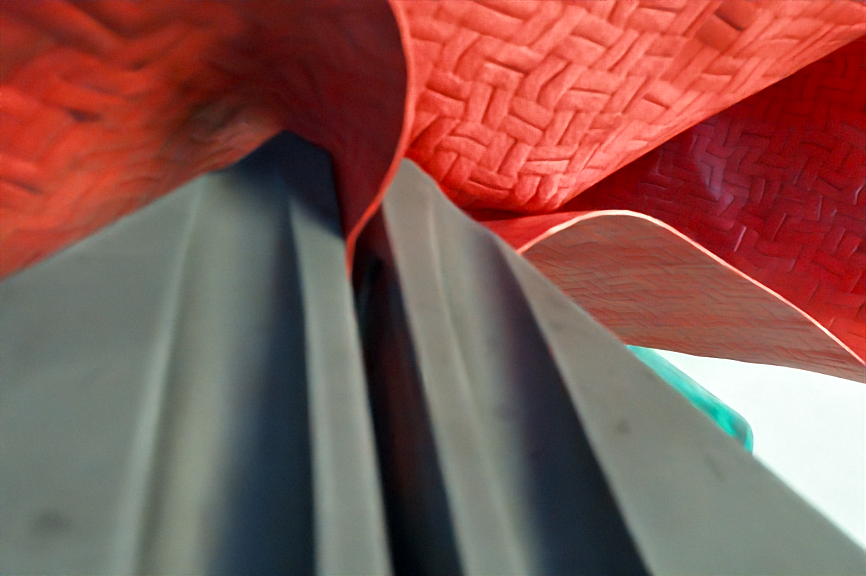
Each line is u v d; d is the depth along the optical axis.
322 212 0.056
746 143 0.141
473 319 0.056
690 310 0.108
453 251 0.061
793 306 0.094
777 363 0.120
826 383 0.462
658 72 0.074
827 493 0.449
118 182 0.057
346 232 0.055
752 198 0.142
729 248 0.146
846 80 0.125
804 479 0.451
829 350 0.103
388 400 0.053
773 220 0.141
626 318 0.122
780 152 0.138
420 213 0.061
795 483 0.451
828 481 0.450
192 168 0.065
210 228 0.052
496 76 0.069
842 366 0.107
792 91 0.133
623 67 0.072
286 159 0.060
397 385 0.052
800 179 0.136
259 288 0.050
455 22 0.064
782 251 0.140
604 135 0.080
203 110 0.057
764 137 0.139
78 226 0.058
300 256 0.050
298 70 0.052
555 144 0.079
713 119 0.144
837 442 0.454
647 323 0.121
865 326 0.129
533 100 0.073
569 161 0.082
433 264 0.056
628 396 0.051
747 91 0.084
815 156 0.134
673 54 0.073
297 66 0.052
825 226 0.135
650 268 0.097
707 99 0.082
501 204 0.086
